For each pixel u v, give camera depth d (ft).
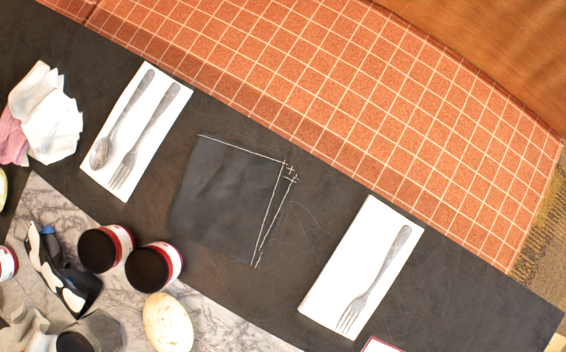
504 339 1.672
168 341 1.468
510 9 1.781
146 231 1.703
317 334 1.682
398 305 1.685
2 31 1.752
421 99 2.724
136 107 1.711
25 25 1.751
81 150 1.719
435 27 2.508
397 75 2.727
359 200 1.705
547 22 1.646
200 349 1.677
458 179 2.711
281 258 1.697
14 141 1.641
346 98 2.728
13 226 1.703
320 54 2.743
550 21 1.620
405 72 2.729
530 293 1.681
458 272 1.689
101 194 1.711
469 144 2.714
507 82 2.539
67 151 1.654
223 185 1.695
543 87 2.231
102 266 1.434
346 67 2.736
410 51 2.734
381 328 1.681
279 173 1.696
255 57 2.741
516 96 2.638
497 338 1.673
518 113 2.713
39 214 1.705
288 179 1.699
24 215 1.705
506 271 2.661
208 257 1.698
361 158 2.708
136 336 1.680
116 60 1.736
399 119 2.718
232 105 2.722
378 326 1.682
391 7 2.623
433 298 1.685
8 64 1.743
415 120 2.718
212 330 1.681
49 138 1.625
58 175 1.715
